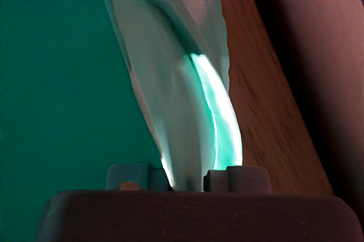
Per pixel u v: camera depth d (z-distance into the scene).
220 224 0.087
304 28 0.392
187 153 0.164
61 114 0.278
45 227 0.087
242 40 0.399
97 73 0.272
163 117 0.147
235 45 0.399
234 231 0.086
